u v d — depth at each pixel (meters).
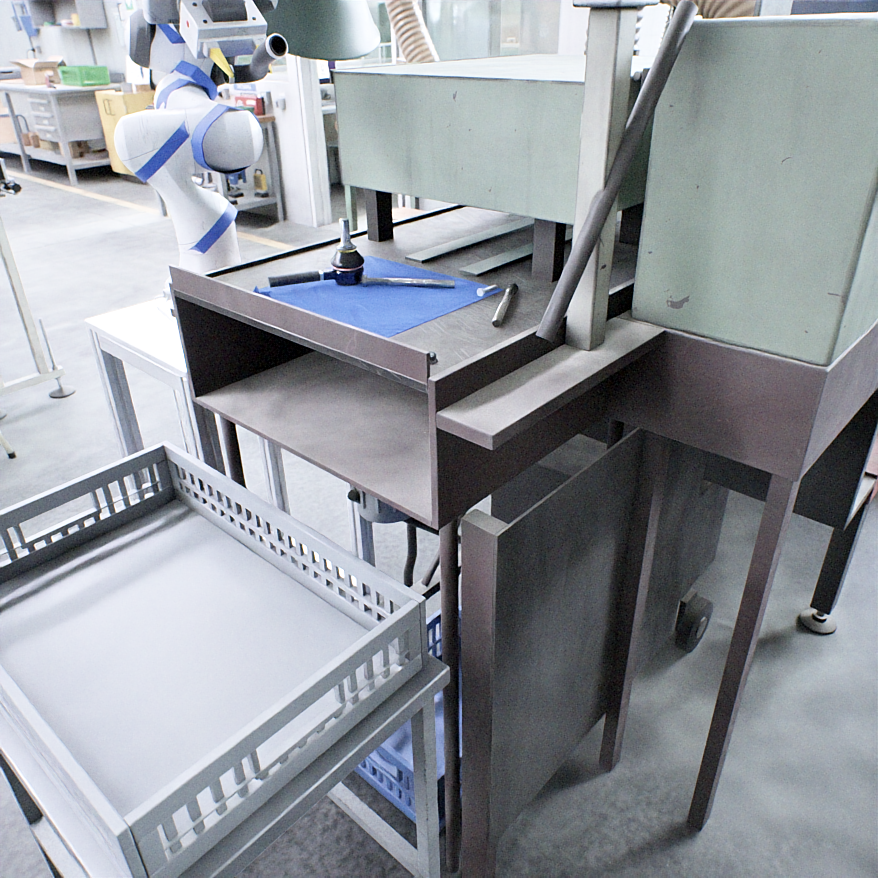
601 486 1.111
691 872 1.373
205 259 1.392
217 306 1.083
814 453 1.027
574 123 0.960
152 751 0.841
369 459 1.065
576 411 1.108
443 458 0.887
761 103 0.858
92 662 0.960
